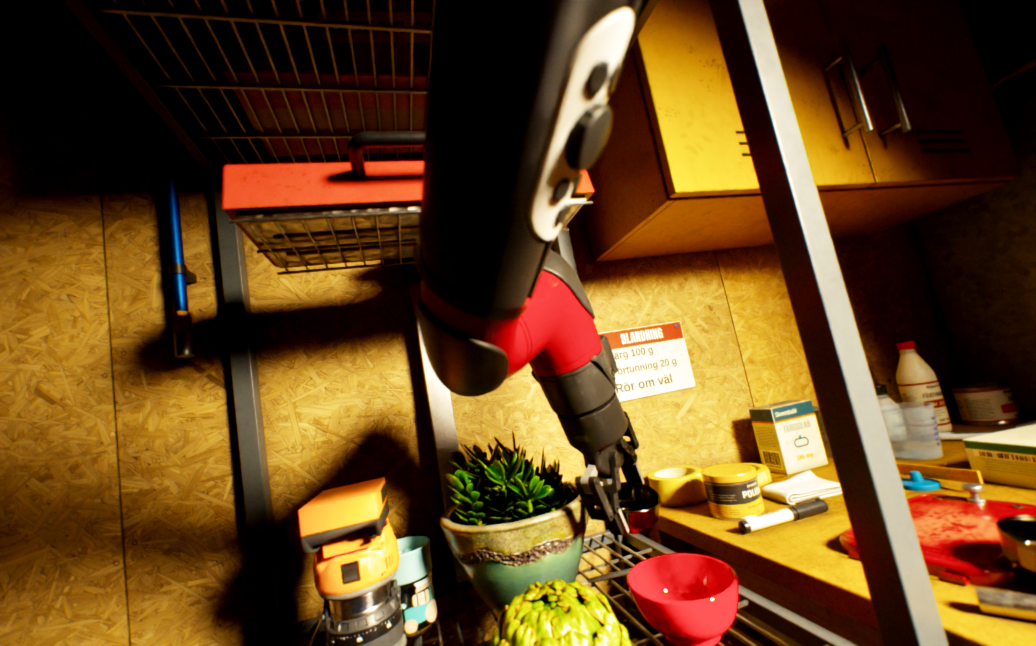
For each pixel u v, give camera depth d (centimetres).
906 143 76.4
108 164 68.7
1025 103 93.1
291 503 67.3
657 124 62.8
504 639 35.6
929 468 61.9
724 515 62.7
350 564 42.8
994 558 38.3
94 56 70.9
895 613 32.2
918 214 98.4
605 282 88.7
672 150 62.3
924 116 79.1
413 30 50.1
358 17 57.2
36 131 66.9
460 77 17.8
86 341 64.0
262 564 62.1
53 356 62.6
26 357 61.8
